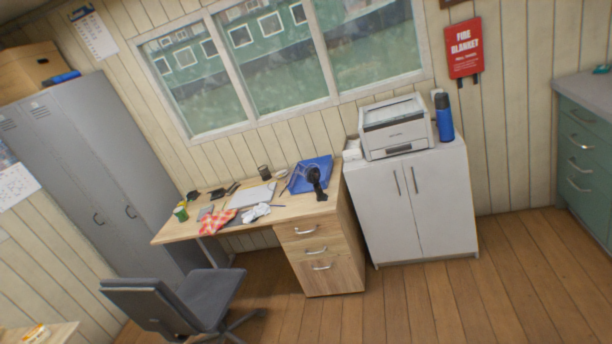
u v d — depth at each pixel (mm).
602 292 1674
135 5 1999
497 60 1837
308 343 1981
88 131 2055
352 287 2127
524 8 1694
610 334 1511
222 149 2443
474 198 2318
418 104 1843
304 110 2180
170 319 1641
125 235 2445
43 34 2195
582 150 1736
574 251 1911
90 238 2529
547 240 2031
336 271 2073
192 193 2582
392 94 2027
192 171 2598
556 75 1832
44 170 2225
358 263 2116
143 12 2013
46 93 2000
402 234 2059
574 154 1825
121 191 2217
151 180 2462
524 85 1883
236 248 2983
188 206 2475
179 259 2568
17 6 1930
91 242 2552
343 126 2195
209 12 1954
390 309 1987
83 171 2174
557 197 2165
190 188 2695
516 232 2159
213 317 1791
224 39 2072
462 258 2126
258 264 2773
